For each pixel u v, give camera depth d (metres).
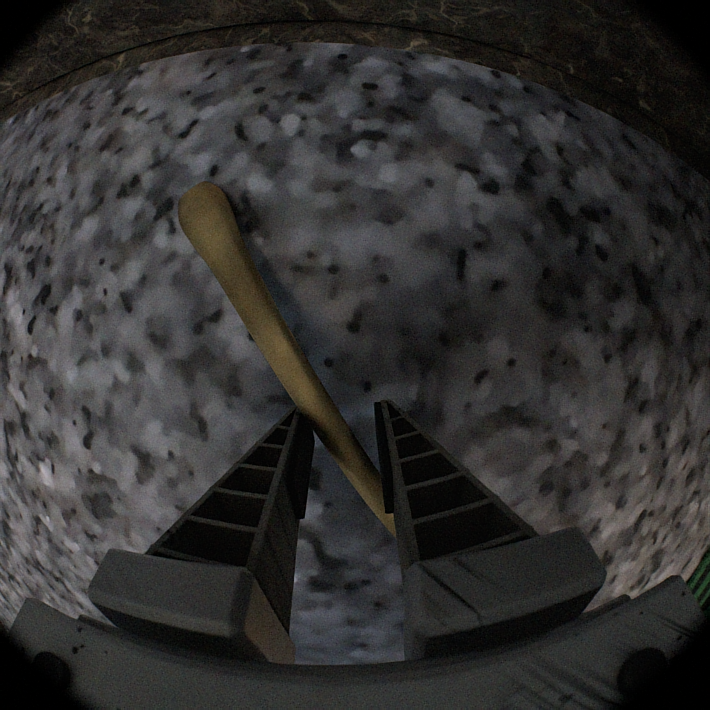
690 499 0.114
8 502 0.122
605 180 0.110
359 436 0.116
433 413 0.115
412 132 0.112
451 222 0.113
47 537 0.122
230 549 0.055
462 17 0.094
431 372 0.115
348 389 0.115
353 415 0.115
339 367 0.115
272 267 0.114
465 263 0.113
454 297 0.114
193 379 0.116
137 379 0.117
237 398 0.116
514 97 0.110
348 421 0.116
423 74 0.111
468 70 0.110
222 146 0.113
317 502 0.117
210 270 0.115
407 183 0.113
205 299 0.115
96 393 0.117
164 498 0.118
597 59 0.088
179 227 0.115
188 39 0.112
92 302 0.116
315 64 0.111
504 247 0.113
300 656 0.120
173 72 0.112
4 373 0.119
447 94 0.111
